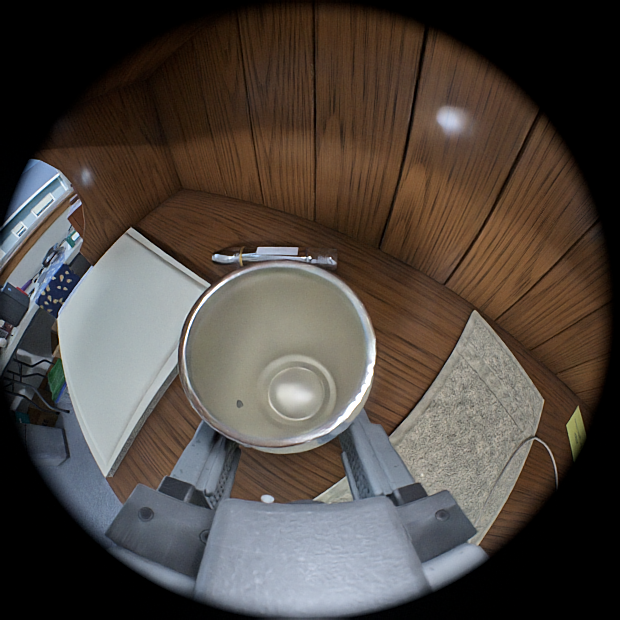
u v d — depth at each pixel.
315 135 0.160
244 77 0.113
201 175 0.307
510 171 0.070
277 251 0.207
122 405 0.133
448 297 0.202
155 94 0.149
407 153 0.125
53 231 0.634
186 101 0.158
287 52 0.077
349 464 0.083
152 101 0.163
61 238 0.732
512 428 0.108
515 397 0.125
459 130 0.077
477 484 0.088
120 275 0.225
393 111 0.097
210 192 0.338
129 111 0.143
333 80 0.094
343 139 0.147
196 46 0.072
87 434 0.105
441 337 0.178
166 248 0.261
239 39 0.067
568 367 0.099
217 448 0.065
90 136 0.115
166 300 0.196
